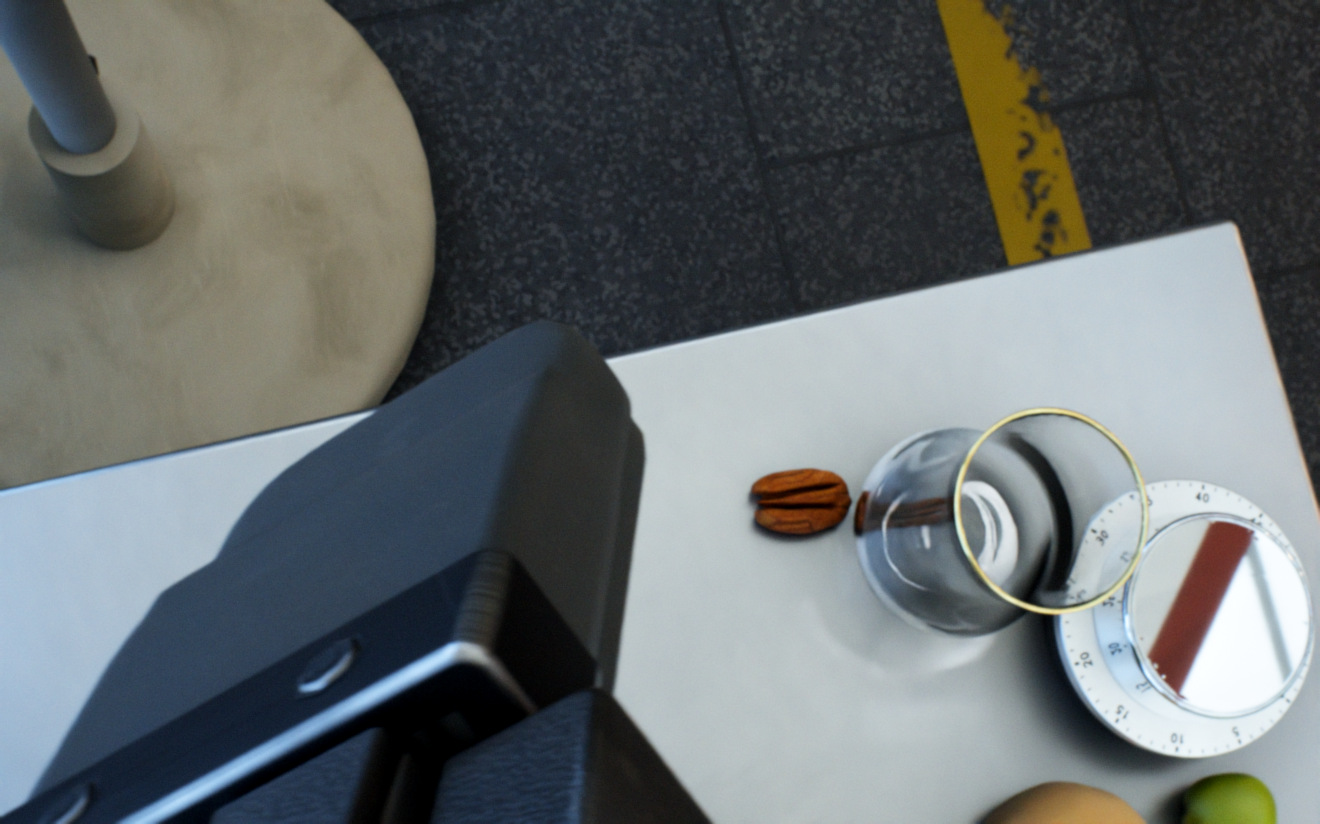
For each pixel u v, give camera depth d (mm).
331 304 1384
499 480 108
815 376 509
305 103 1404
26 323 1328
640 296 1518
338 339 1384
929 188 1584
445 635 90
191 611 123
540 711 88
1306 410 1618
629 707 484
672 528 494
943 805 496
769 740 490
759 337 508
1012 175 1599
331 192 1395
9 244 1329
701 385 502
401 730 90
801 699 493
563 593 103
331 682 93
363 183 1406
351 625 99
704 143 1551
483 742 88
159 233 1340
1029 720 505
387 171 1416
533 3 1542
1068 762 505
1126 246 535
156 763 99
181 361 1347
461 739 90
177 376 1347
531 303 1499
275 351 1368
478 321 1488
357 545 114
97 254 1336
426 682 89
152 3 1395
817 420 507
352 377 1387
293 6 1425
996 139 1602
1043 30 1631
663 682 487
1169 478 525
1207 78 1655
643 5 1561
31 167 1340
